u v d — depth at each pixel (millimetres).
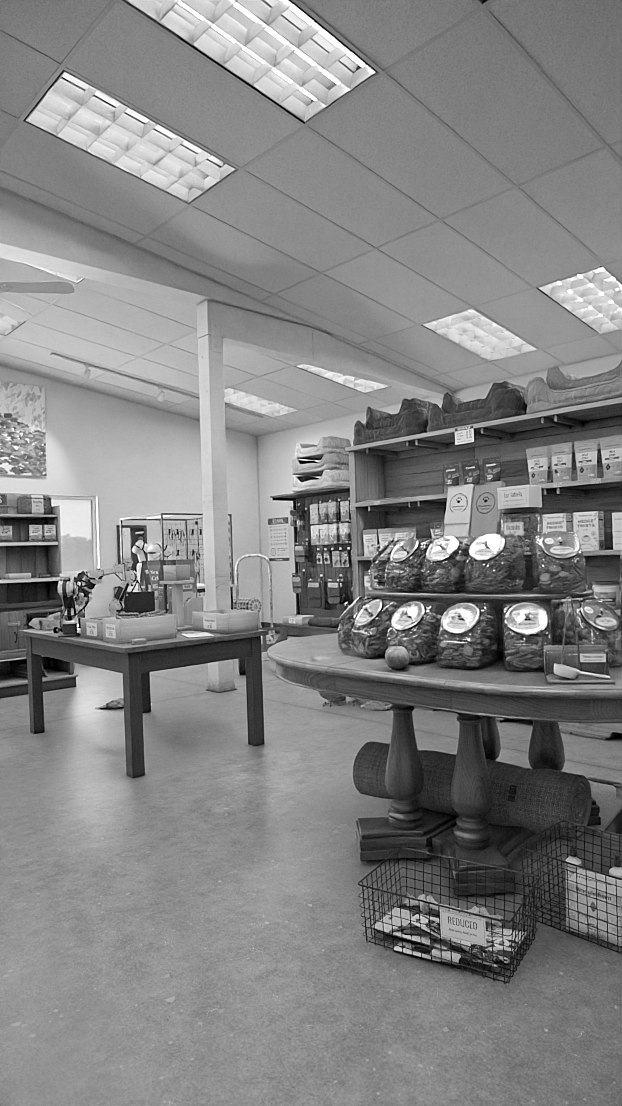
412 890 2375
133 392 9365
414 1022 1688
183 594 4692
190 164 4432
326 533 9814
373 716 4964
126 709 3733
